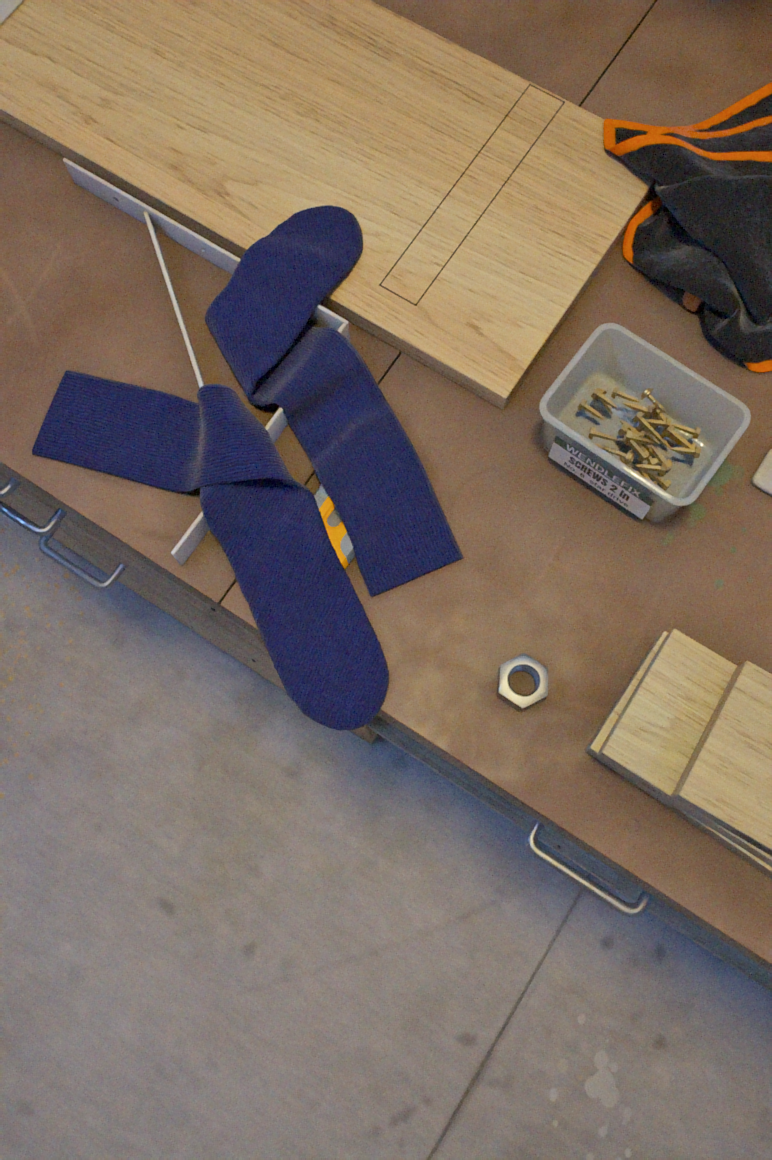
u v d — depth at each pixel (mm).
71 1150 1330
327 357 636
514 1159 1323
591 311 677
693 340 670
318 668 601
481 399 658
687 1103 1341
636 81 734
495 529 632
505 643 610
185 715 1501
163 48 722
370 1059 1360
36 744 1490
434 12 754
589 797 582
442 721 596
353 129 700
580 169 689
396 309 657
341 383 645
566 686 602
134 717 1501
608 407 642
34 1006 1383
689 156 662
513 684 602
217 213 680
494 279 663
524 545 628
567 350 669
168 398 652
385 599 619
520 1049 1362
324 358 636
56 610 1551
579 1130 1332
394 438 633
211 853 1442
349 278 665
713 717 549
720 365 664
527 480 641
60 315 680
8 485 803
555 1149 1326
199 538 625
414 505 626
